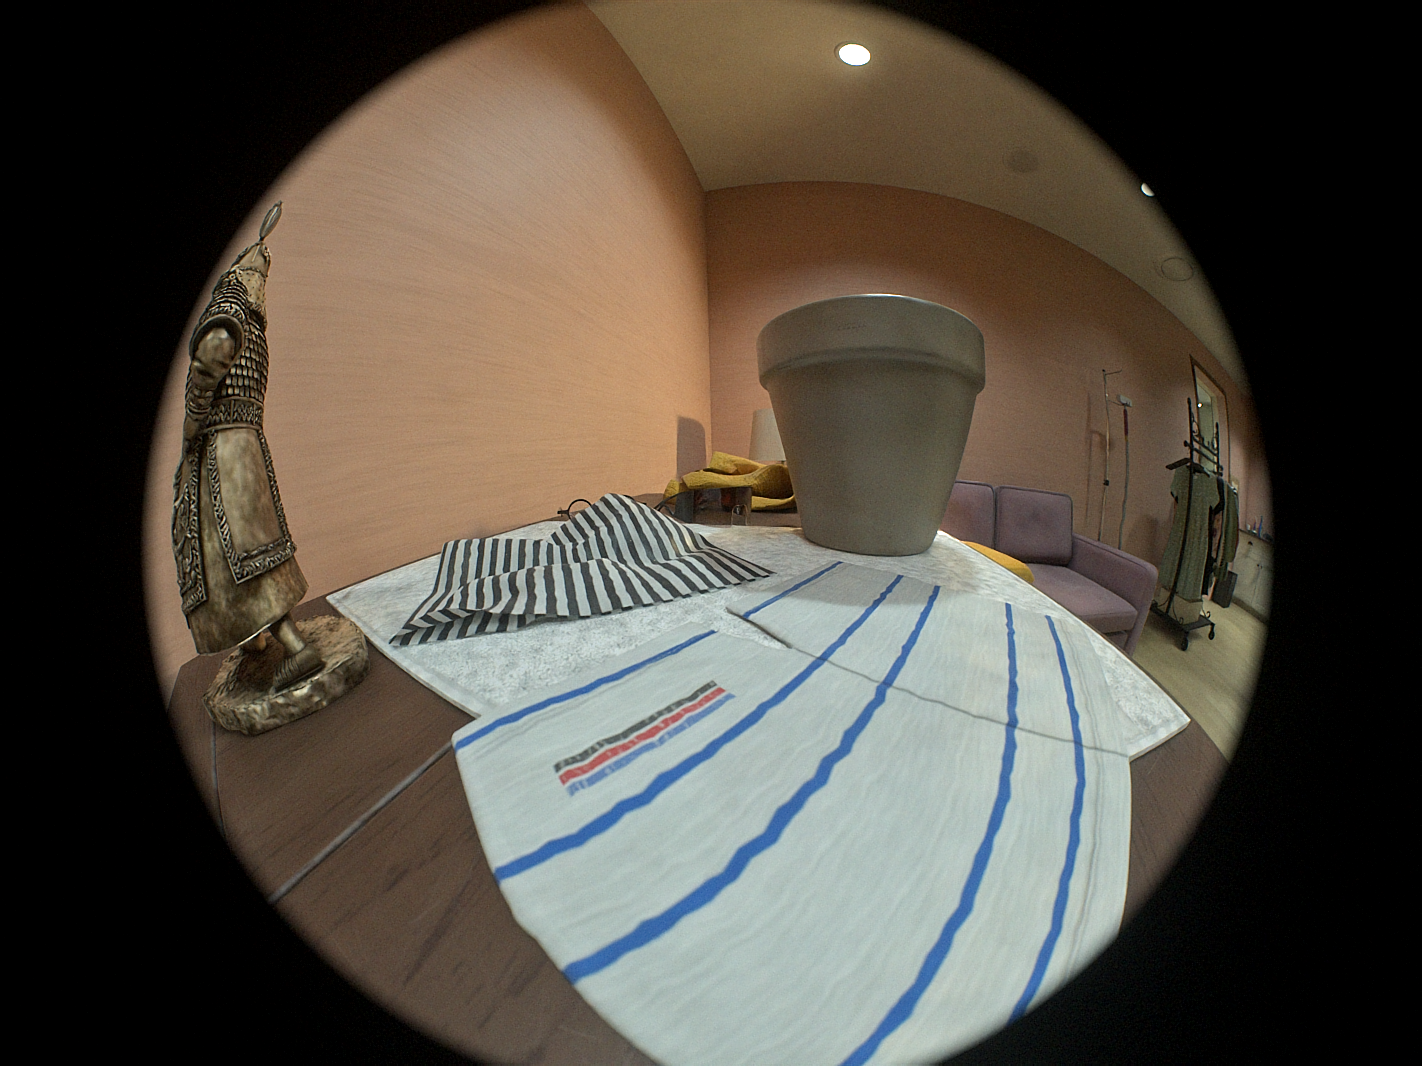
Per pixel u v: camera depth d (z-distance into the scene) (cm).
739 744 8.5
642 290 83.3
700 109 60.7
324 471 18.7
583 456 68.1
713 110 61.5
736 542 33.4
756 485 57.5
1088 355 87.7
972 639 12.2
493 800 6.0
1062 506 102.3
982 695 8.6
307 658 6.8
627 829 5.9
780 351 24.3
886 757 7.2
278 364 9.4
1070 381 99.8
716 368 161.4
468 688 10.5
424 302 25.5
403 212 14.9
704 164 103.5
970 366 18.0
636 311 82.1
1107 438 88.9
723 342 156.5
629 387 84.5
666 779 7.3
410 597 18.9
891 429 21.6
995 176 51.4
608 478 78.9
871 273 123.8
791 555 28.4
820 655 12.8
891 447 22.2
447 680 10.8
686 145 87.3
